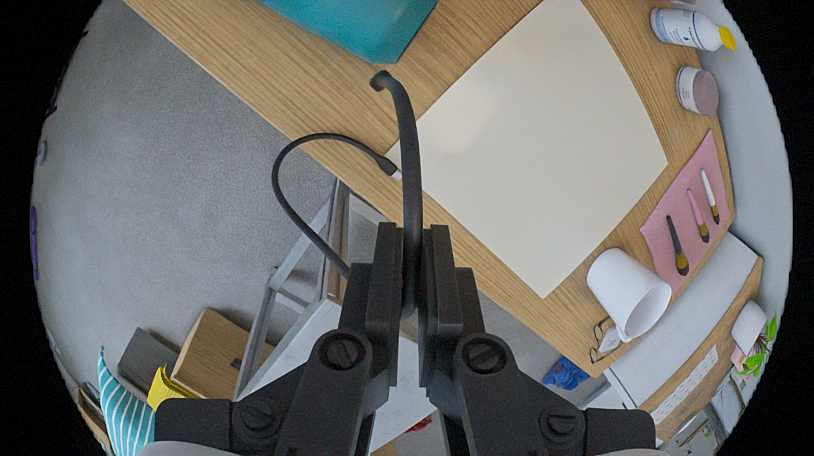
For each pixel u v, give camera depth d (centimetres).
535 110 30.1
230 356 105.9
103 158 85.5
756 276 38.6
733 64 22.9
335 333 6.5
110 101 77.4
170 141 90.9
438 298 7.2
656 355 53.1
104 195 91.4
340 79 26.6
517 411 5.1
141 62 75.7
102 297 109.4
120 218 97.2
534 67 28.2
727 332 44.1
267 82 25.5
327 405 5.1
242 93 25.4
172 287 114.2
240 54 23.9
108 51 67.7
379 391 6.7
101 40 63.3
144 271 108.7
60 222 87.9
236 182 102.0
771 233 32.7
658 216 38.7
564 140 31.9
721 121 35.7
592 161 33.5
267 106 26.4
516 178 33.0
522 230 35.8
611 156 33.6
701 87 26.3
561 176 33.7
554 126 31.1
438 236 9.2
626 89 30.2
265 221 109.7
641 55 28.8
